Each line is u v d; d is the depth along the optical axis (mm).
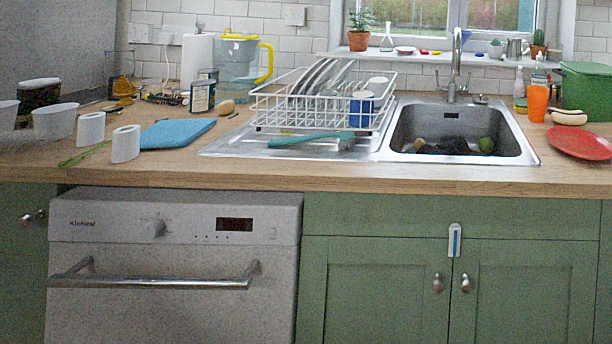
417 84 1262
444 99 1172
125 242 640
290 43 1235
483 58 1318
